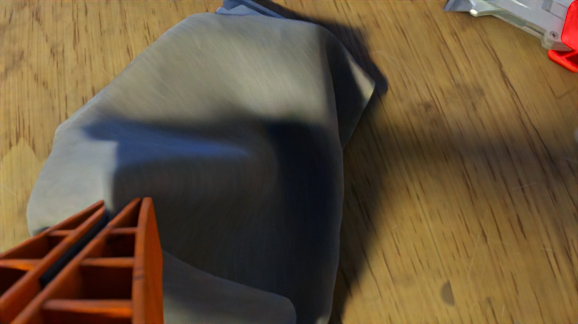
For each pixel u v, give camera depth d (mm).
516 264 169
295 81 166
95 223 87
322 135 166
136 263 66
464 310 164
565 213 176
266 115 175
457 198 179
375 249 173
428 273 169
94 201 103
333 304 166
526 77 198
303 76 166
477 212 177
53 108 198
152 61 162
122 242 80
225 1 203
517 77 198
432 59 202
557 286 165
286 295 160
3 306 54
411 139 189
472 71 200
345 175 184
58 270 69
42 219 125
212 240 152
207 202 132
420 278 169
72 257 74
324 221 166
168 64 163
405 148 187
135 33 211
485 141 188
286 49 168
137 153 110
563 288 165
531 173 182
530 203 178
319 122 166
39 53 209
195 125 164
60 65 206
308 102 166
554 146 186
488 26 209
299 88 166
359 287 168
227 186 137
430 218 177
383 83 198
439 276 169
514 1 197
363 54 204
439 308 165
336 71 190
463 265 170
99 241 76
